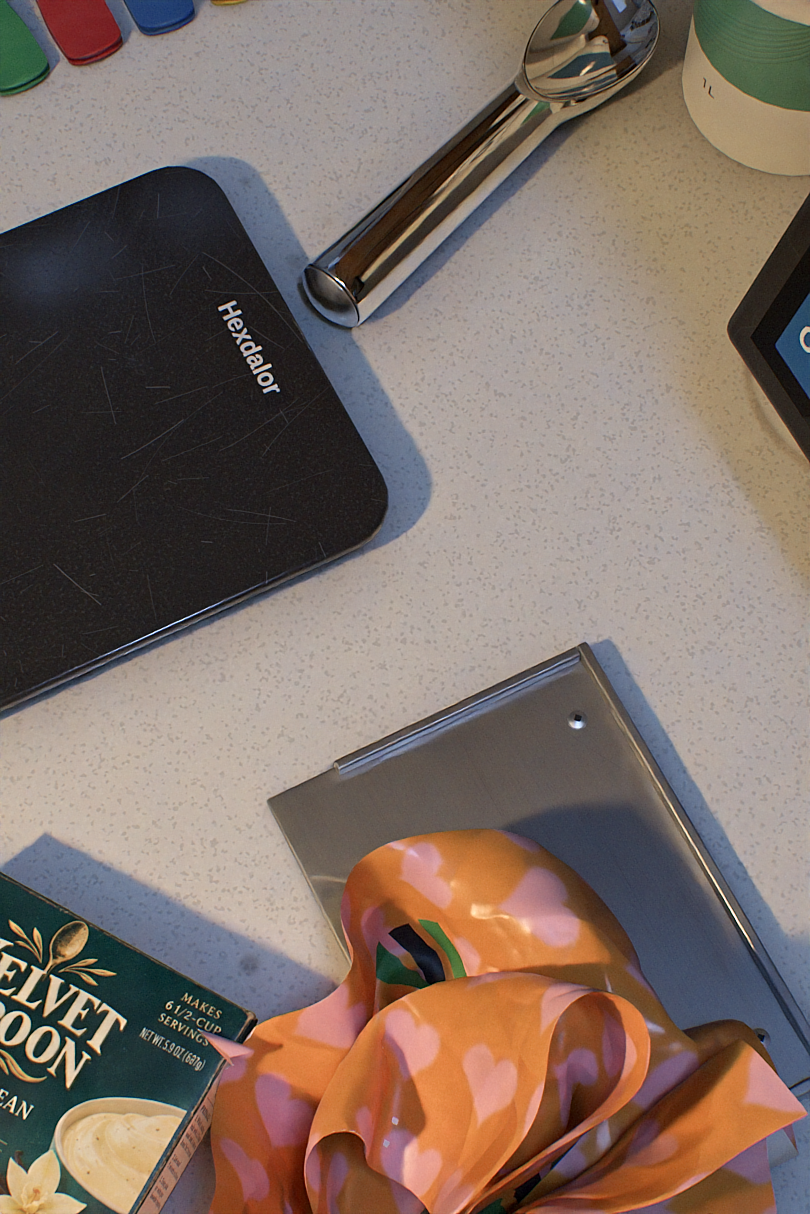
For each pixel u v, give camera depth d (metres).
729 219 0.827
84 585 0.750
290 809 0.733
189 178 0.814
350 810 0.733
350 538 0.756
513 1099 0.623
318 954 0.717
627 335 0.807
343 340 0.807
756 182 0.833
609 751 0.741
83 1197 0.649
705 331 0.808
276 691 0.753
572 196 0.831
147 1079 0.663
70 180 0.836
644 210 0.828
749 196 0.831
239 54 0.858
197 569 0.752
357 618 0.764
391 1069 0.660
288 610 0.765
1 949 0.682
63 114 0.848
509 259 0.820
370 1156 0.651
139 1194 0.650
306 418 0.774
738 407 0.795
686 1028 0.703
